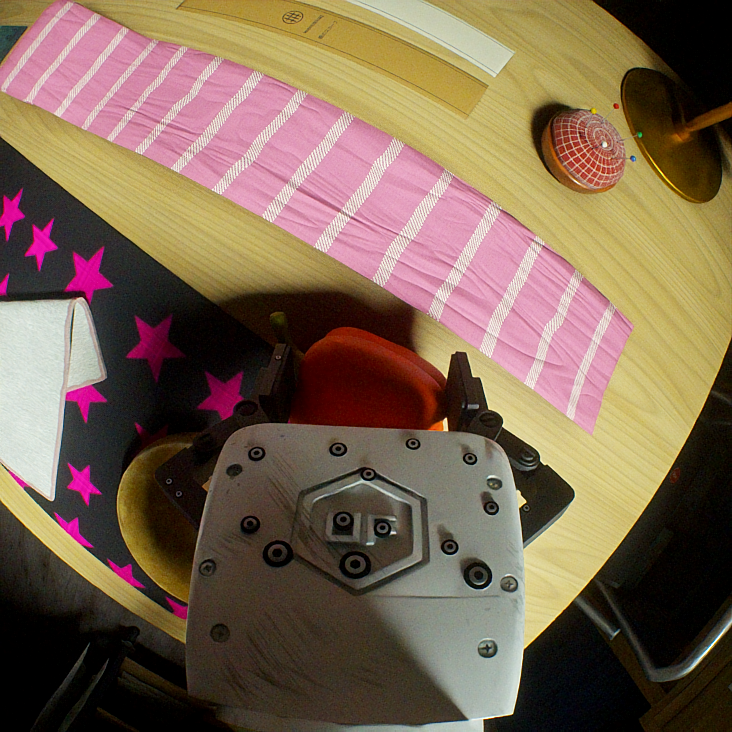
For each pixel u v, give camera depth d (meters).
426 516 0.111
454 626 0.084
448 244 0.241
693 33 0.809
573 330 0.253
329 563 0.098
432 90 0.229
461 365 0.185
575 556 0.286
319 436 0.134
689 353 0.263
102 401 0.254
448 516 0.110
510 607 0.088
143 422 0.257
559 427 0.267
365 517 0.110
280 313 0.215
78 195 0.232
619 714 1.378
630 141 0.236
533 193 0.243
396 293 0.229
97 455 0.260
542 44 0.222
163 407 0.256
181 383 0.254
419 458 0.127
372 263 0.230
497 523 0.109
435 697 0.069
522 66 0.226
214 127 0.225
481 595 0.091
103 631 1.136
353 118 0.230
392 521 0.109
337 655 0.078
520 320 0.247
